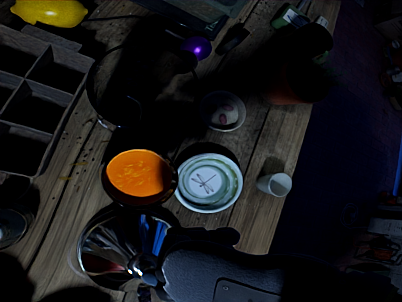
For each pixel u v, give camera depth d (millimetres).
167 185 248
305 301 102
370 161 2159
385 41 2722
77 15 235
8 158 211
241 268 113
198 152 359
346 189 1919
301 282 106
